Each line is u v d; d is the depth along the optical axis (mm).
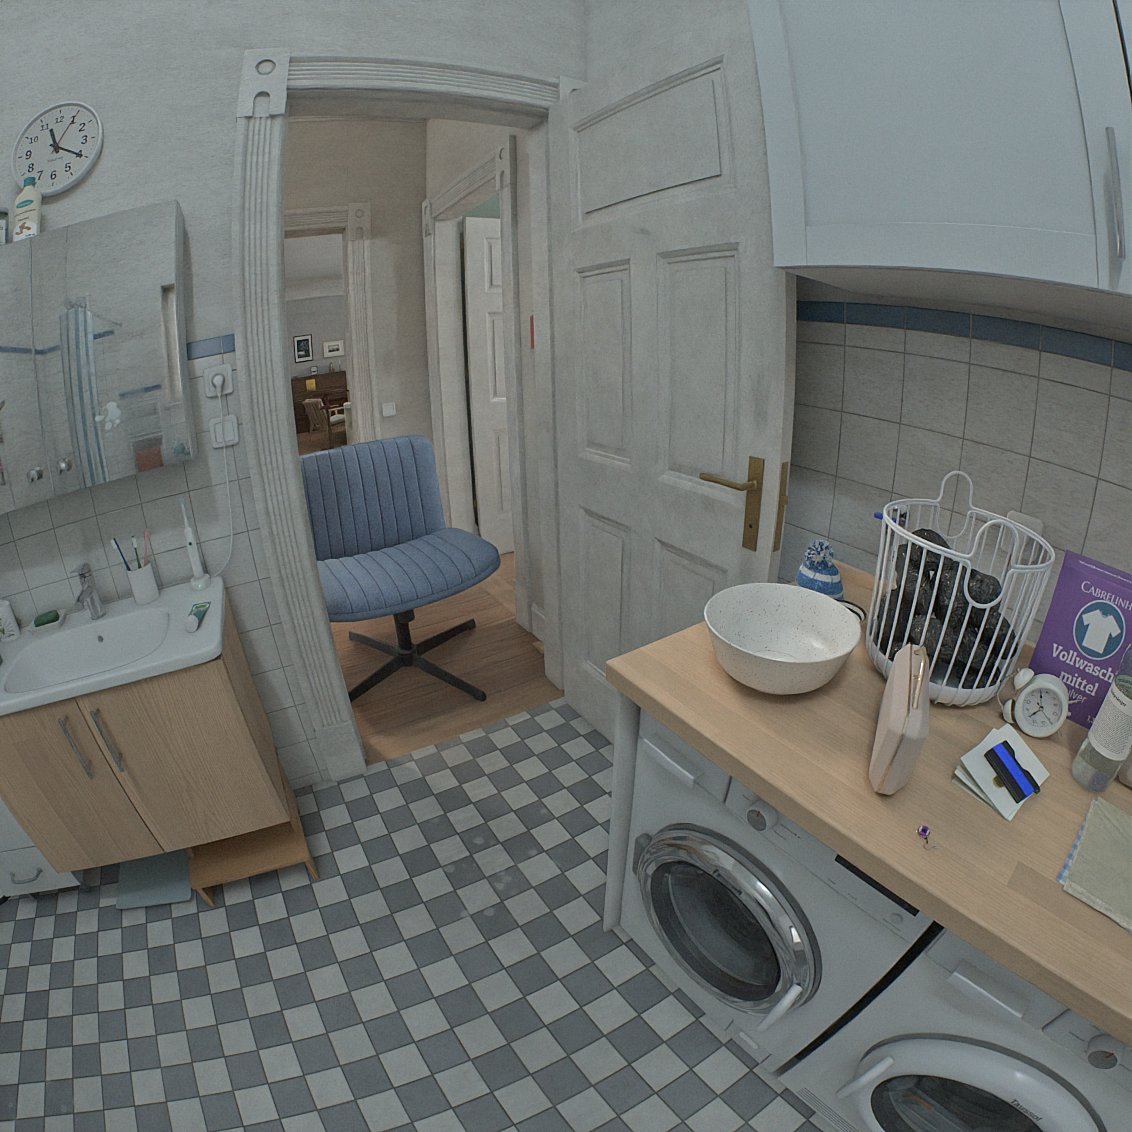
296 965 1009
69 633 985
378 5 928
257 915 1135
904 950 458
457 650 2555
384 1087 725
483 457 3373
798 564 1266
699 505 1280
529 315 2085
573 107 1227
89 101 631
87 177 738
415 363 3118
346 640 2638
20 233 636
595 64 1306
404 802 1638
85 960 787
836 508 1133
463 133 2187
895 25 389
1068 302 454
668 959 1003
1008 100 327
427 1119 661
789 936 603
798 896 627
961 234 481
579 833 1523
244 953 1004
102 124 690
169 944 954
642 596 1562
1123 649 456
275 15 795
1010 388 703
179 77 751
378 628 2757
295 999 909
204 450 1206
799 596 825
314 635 1533
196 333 1098
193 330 1090
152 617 1114
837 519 1137
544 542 2069
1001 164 386
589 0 1185
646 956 1099
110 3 499
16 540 928
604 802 1644
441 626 2775
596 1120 675
